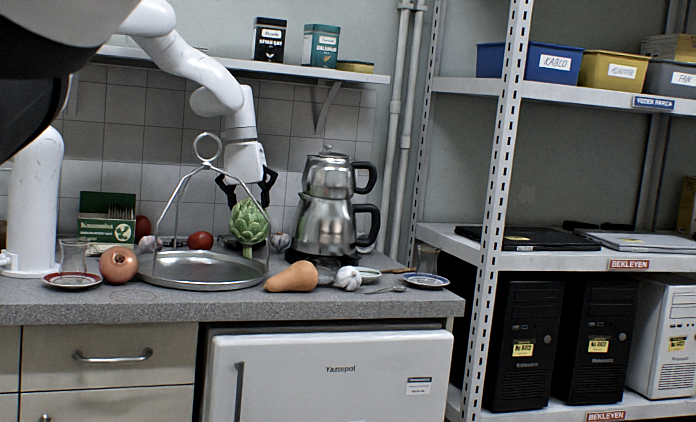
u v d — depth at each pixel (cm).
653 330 222.1
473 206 240.4
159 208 204.6
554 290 202.4
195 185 207.1
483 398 205.7
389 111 222.1
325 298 161.1
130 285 156.6
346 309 161.0
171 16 161.2
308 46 200.0
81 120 193.9
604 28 246.7
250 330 158.9
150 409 153.6
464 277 216.2
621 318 212.6
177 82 200.8
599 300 209.3
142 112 198.9
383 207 225.4
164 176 203.7
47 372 145.2
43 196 154.6
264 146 212.1
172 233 207.0
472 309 196.7
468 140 235.8
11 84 33.3
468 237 211.5
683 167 268.3
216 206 210.1
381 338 163.2
